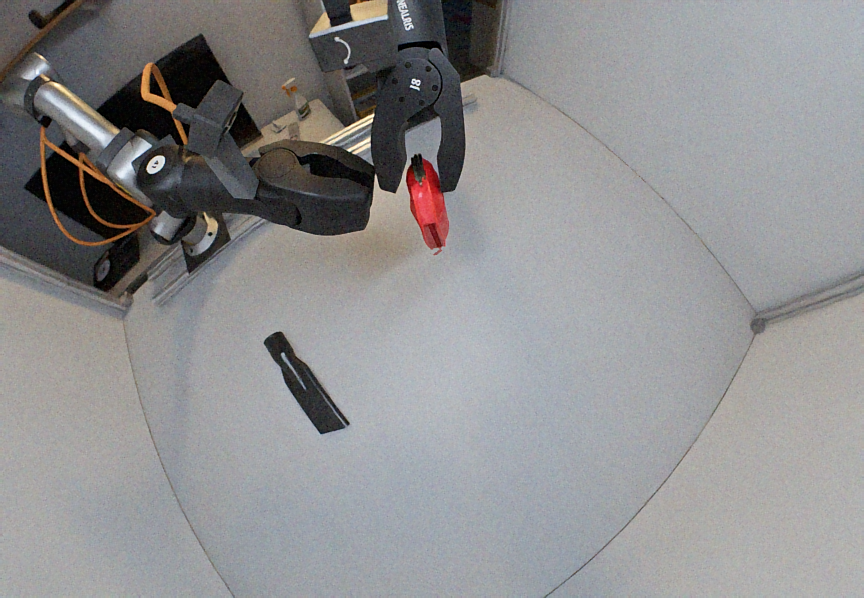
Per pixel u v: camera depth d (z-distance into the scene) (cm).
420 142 66.3
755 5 18.8
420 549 39.1
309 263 56.0
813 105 20.7
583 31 48.5
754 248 45.1
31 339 24.8
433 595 36.1
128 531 25.6
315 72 121.5
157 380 47.7
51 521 14.8
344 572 37.3
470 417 46.5
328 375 48.9
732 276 53.8
